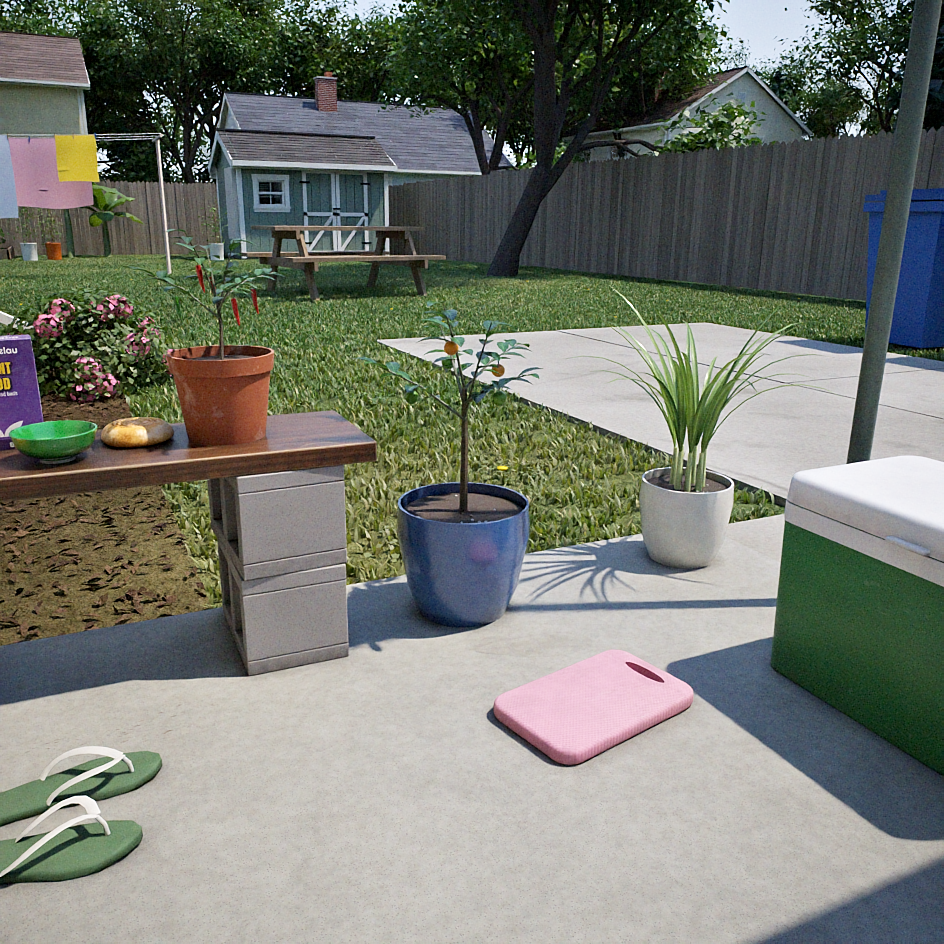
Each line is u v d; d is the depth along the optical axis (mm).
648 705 1403
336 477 1499
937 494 1368
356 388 4244
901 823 1174
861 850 1123
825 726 1398
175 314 7437
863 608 1365
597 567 2030
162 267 14850
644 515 2044
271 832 1144
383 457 3061
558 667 1574
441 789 1234
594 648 1645
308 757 1304
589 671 1506
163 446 1457
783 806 1206
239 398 1447
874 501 1333
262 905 1022
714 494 1948
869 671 1371
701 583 1946
